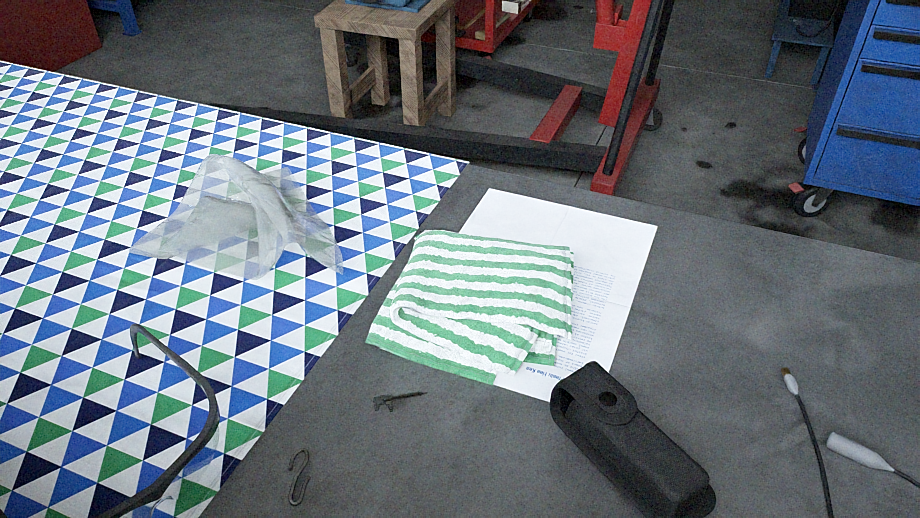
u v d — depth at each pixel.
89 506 0.549
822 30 2.977
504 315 0.666
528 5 3.407
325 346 0.679
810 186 2.258
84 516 0.543
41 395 0.635
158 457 0.584
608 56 3.352
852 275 0.754
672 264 0.771
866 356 0.665
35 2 3.088
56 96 1.091
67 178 0.911
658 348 0.675
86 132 1.004
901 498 0.550
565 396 0.607
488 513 0.543
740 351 0.671
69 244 0.805
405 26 2.348
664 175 2.550
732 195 2.449
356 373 0.653
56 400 0.631
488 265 0.723
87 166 0.934
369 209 0.853
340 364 0.662
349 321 0.706
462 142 2.386
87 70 3.274
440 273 0.713
